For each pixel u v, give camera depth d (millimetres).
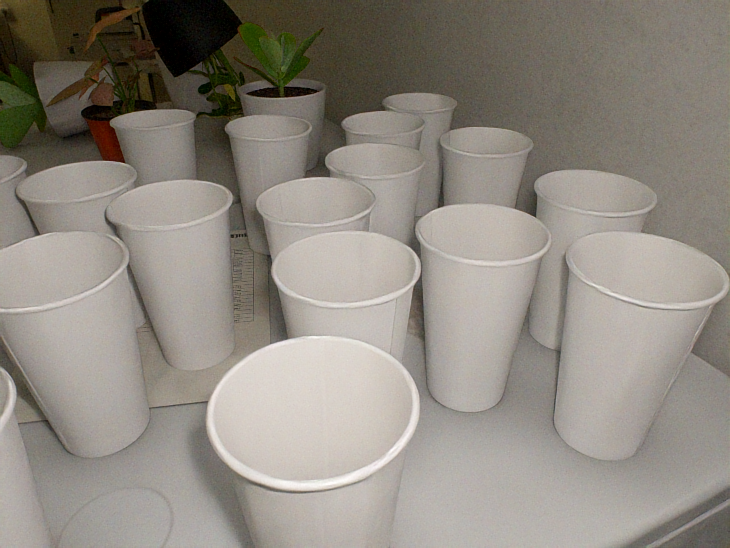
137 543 330
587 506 351
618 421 358
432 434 402
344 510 218
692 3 461
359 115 626
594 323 330
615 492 359
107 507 352
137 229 378
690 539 385
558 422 398
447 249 422
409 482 367
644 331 314
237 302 547
